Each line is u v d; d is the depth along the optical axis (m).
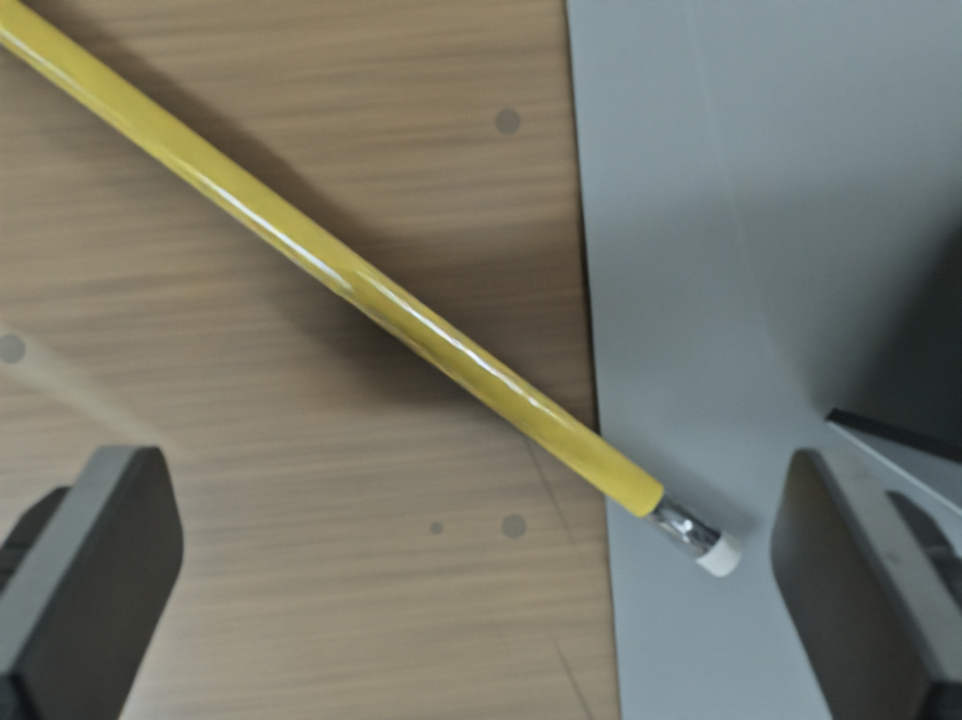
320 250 0.134
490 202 0.142
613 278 0.142
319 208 0.141
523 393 0.137
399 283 0.142
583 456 0.137
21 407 0.142
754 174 0.142
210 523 0.145
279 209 0.134
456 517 0.146
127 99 0.131
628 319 0.143
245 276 0.142
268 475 0.145
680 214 0.142
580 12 0.138
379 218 0.141
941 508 0.148
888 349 0.145
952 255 0.144
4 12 0.130
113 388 0.142
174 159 0.132
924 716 0.077
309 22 0.138
